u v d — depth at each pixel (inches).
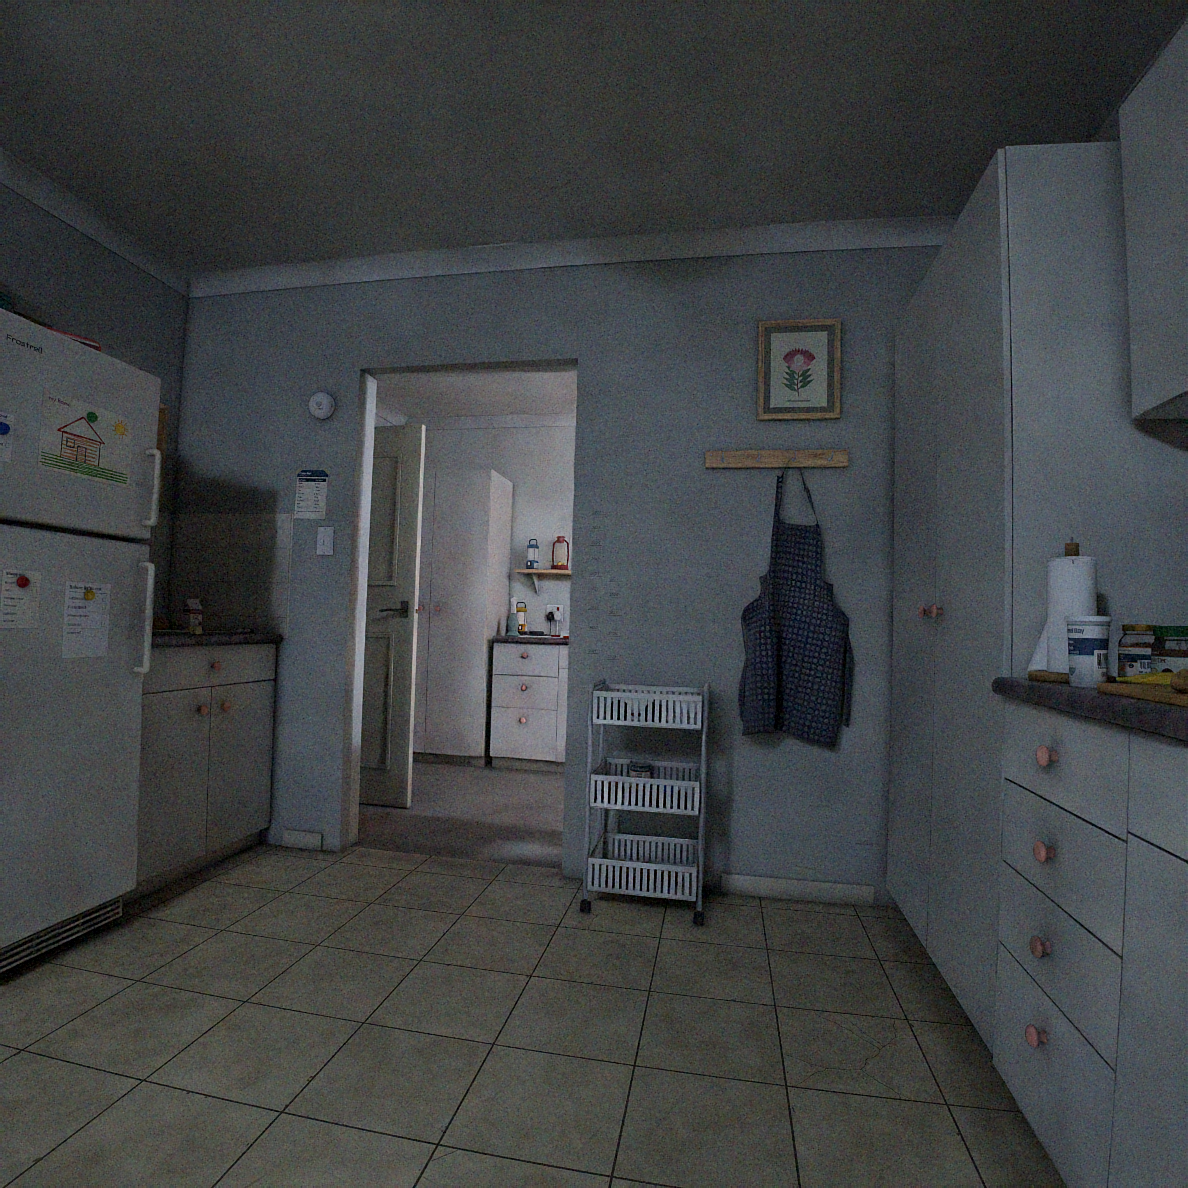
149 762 89.20
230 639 102.79
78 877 73.84
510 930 85.92
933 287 79.40
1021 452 58.32
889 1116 53.29
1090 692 42.36
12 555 66.16
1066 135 78.25
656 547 104.61
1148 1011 35.23
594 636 105.82
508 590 200.23
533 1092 55.59
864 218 97.81
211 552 119.28
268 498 117.56
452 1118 52.14
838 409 99.65
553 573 193.81
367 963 76.03
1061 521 57.49
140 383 80.97
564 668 178.56
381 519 143.08
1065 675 50.08
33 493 68.15
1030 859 50.45
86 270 101.75
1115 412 56.99
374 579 142.84
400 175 91.54
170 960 74.14
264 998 67.78
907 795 86.39
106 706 77.48
